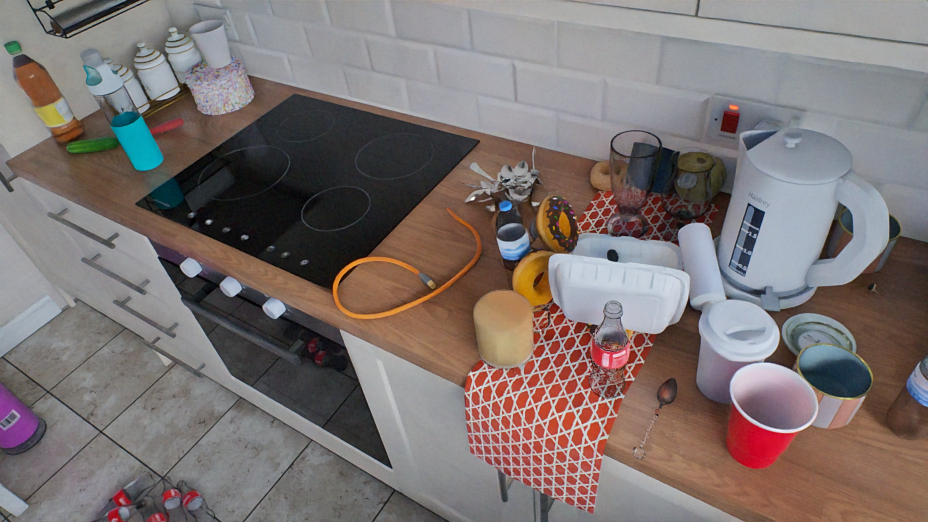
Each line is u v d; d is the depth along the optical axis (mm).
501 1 811
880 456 773
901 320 917
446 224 1194
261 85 1719
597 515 1053
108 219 1464
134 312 1774
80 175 1475
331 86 1616
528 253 961
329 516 1730
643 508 947
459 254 1128
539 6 786
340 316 1048
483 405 925
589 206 1184
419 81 1435
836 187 822
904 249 1018
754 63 996
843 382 836
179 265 1426
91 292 2116
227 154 1460
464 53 1310
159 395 2107
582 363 922
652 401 864
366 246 1164
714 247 1044
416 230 1190
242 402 2047
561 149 1328
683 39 1037
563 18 779
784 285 936
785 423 772
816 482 758
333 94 1628
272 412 1792
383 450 1450
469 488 1314
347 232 1200
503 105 1340
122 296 1883
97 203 1380
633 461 823
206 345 1714
